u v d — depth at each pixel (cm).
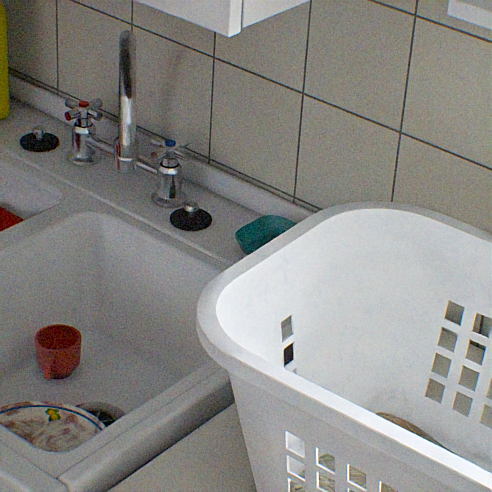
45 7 201.5
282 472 129.5
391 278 147.9
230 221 185.0
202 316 126.7
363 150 172.7
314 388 118.5
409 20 160.8
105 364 186.8
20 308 181.7
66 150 199.2
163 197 187.1
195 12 133.4
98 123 201.4
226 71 182.8
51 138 200.4
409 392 151.1
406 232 146.1
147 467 143.5
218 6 131.2
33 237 179.5
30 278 181.3
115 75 197.2
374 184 173.6
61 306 188.0
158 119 194.8
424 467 112.4
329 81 172.0
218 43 181.8
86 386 182.5
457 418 148.3
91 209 186.1
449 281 145.0
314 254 142.5
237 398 129.7
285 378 119.5
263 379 120.2
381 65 165.9
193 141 191.9
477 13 130.7
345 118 172.6
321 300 145.4
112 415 177.5
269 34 175.5
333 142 175.4
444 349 147.3
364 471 121.1
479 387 145.8
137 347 189.7
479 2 131.6
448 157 164.6
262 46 177.0
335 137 174.8
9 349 182.6
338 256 145.6
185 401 151.6
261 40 176.8
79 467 141.3
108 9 193.0
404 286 147.8
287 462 128.2
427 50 160.7
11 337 182.1
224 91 184.4
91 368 185.9
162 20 186.9
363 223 145.7
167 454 145.4
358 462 120.9
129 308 188.2
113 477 144.7
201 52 184.5
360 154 173.2
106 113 201.5
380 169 172.0
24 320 183.1
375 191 173.9
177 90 190.2
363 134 171.7
